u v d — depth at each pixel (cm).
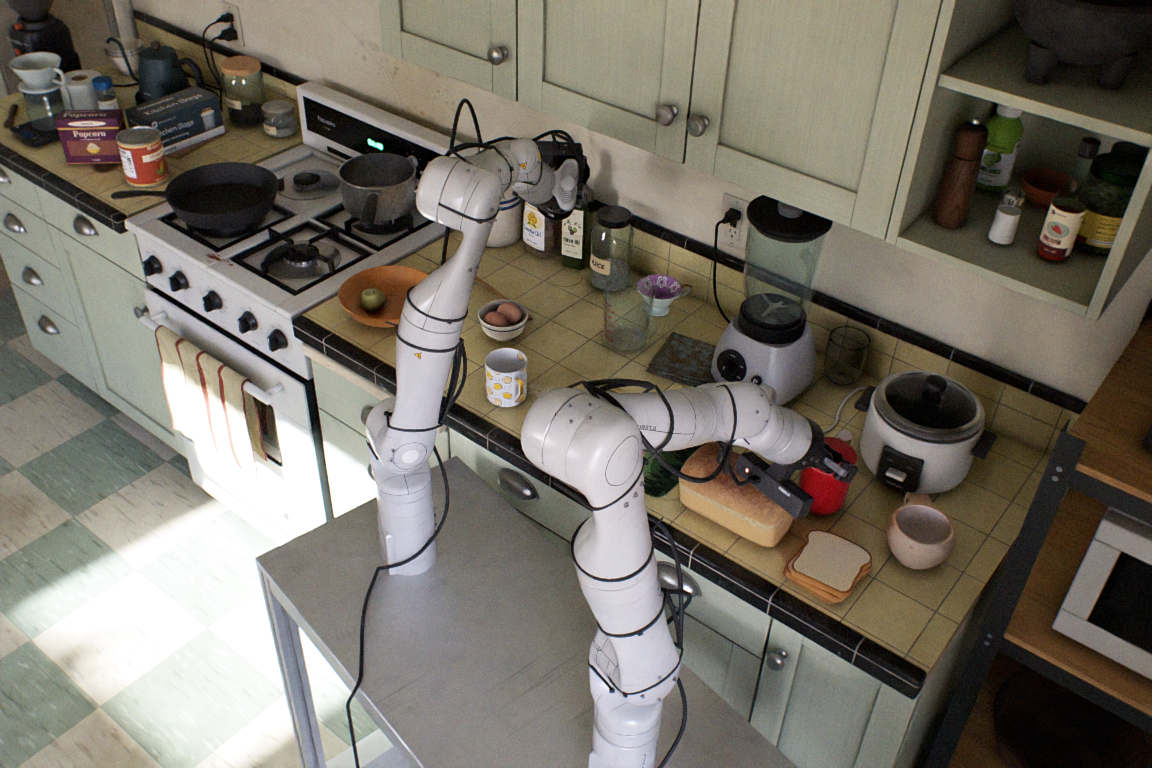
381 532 183.2
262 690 262.3
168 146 283.2
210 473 290.5
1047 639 168.8
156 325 263.0
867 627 168.3
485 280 242.3
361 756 232.5
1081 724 197.8
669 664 134.0
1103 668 164.8
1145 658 160.4
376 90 277.3
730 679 195.2
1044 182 174.4
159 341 263.4
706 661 198.6
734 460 181.2
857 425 206.7
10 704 256.9
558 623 178.7
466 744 160.4
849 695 177.9
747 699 194.8
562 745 160.8
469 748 159.9
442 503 199.7
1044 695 200.2
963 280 197.7
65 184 270.3
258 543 299.8
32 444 328.5
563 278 243.9
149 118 276.7
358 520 195.6
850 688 176.9
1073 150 172.2
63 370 357.4
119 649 270.4
